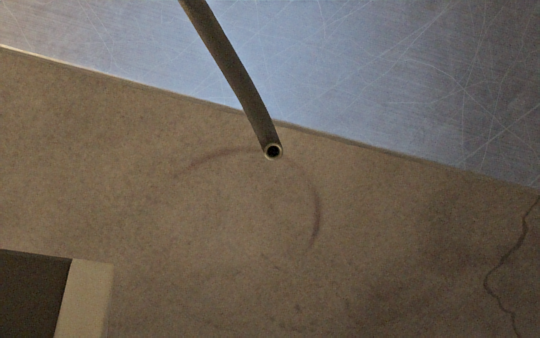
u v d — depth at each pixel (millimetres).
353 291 1407
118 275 1331
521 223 1416
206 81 285
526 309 1472
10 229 1280
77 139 1252
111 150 1265
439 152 307
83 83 1227
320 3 283
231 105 290
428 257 1409
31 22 270
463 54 297
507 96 304
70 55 275
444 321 1454
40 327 101
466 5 291
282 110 293
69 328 101
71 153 1257
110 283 108
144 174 1285
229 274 1361
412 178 1358
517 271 1445
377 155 1335
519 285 1454
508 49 299
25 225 1281
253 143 1297
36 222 1283
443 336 1463
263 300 1386
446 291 1435
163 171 1288
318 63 289
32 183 1262
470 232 1406
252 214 1334
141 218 1307
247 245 1350
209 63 284
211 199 1315
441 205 1381
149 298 1353
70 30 273
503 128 308
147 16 275
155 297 1354
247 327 1397
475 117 305
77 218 1291
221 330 1391
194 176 1299
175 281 1350
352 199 1353
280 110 293
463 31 294
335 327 1424
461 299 1445
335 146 1319
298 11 283
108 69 279
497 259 1431
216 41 147
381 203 1363
